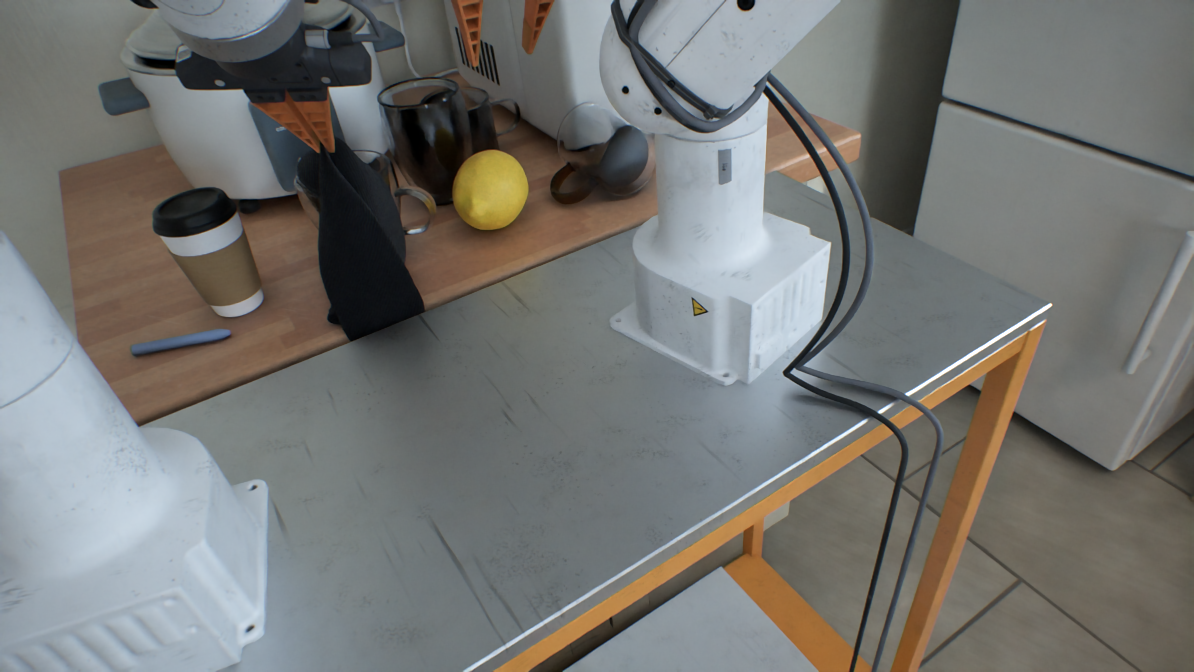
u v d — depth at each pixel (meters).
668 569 0.467
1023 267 1.528
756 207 0.534
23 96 0.925
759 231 0.554
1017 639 1.328
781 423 0.522
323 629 0.421
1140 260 1.323
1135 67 1.205
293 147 0.775
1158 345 1.358
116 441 0.373
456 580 0.440
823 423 0.520
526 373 0.584
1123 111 1.247
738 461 0.498
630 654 1.019
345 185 0.598
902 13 1.735
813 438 0.509
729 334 0.540
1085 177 1.346
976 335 0.582
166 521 0.393
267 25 0.418
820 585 1.440
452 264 0.722
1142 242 1.308
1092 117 1.293
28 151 0.956
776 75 1.612
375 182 0.643
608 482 0.491
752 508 0.490
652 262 0.558
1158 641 1.308
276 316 0.673
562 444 0.521
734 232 0.532
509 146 0.933
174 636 0.378
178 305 0.698
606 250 0.719
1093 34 1.238
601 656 1.020
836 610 1.397
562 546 0.454
